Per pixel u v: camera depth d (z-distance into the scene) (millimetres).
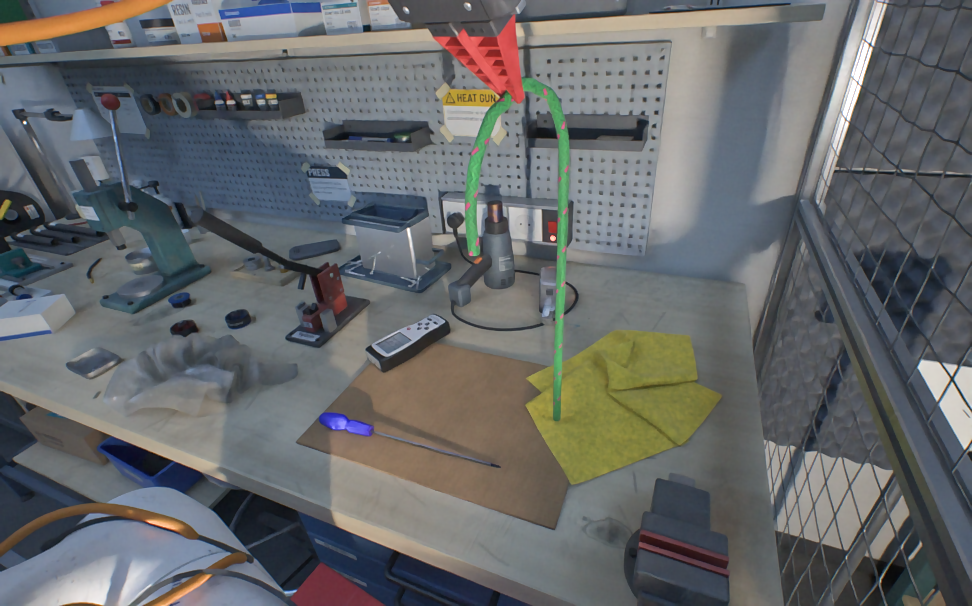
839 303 629
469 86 1047
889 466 1112
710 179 978
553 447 679
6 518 1670
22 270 1289
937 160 800
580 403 740
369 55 1110
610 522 582
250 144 1387
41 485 1567
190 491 1486
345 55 1154
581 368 806
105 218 1041
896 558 1279
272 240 1444
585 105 973
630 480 632
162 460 1529
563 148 497
